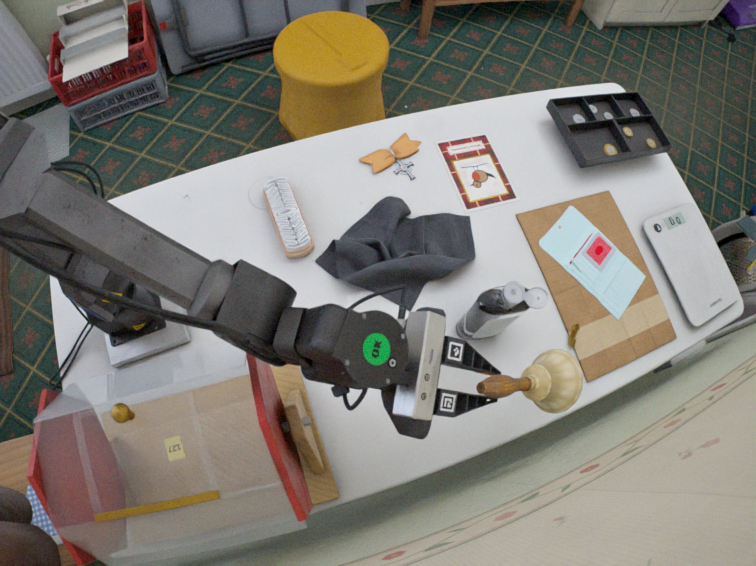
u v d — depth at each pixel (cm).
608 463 40.9
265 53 184.8
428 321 40.4
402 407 39.4
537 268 75.4
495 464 77.6
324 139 81.5
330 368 36.4
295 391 61.6
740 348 63.9
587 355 70.4
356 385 35.7
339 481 62.6
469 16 201.5
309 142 81.2
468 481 70.3
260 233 74.6
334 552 48.9
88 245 31.3
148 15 157.4
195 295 35.7
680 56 210.3
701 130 190.4
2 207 27.5
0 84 146.9
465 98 181.5
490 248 76.1
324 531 67.6
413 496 76.2
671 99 195.5
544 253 76.0
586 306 73.2
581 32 205.9
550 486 43.2
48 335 138.4
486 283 74.0
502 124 85.4
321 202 77.1
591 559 20.8
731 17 225.8
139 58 159.2
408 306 71.8
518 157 82.9
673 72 203.9
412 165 80.5
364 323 35.6
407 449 64.7
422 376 39.4
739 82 209.1
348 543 52.1
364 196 78.0
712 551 15.4
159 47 173.8
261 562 53.7
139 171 161.8
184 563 66.1
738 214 174.4
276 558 54.3
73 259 46.4
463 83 184.4
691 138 187.3
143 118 170.4
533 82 188.2
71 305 68.4
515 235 77.2
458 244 75.1
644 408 61.9
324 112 144.3
